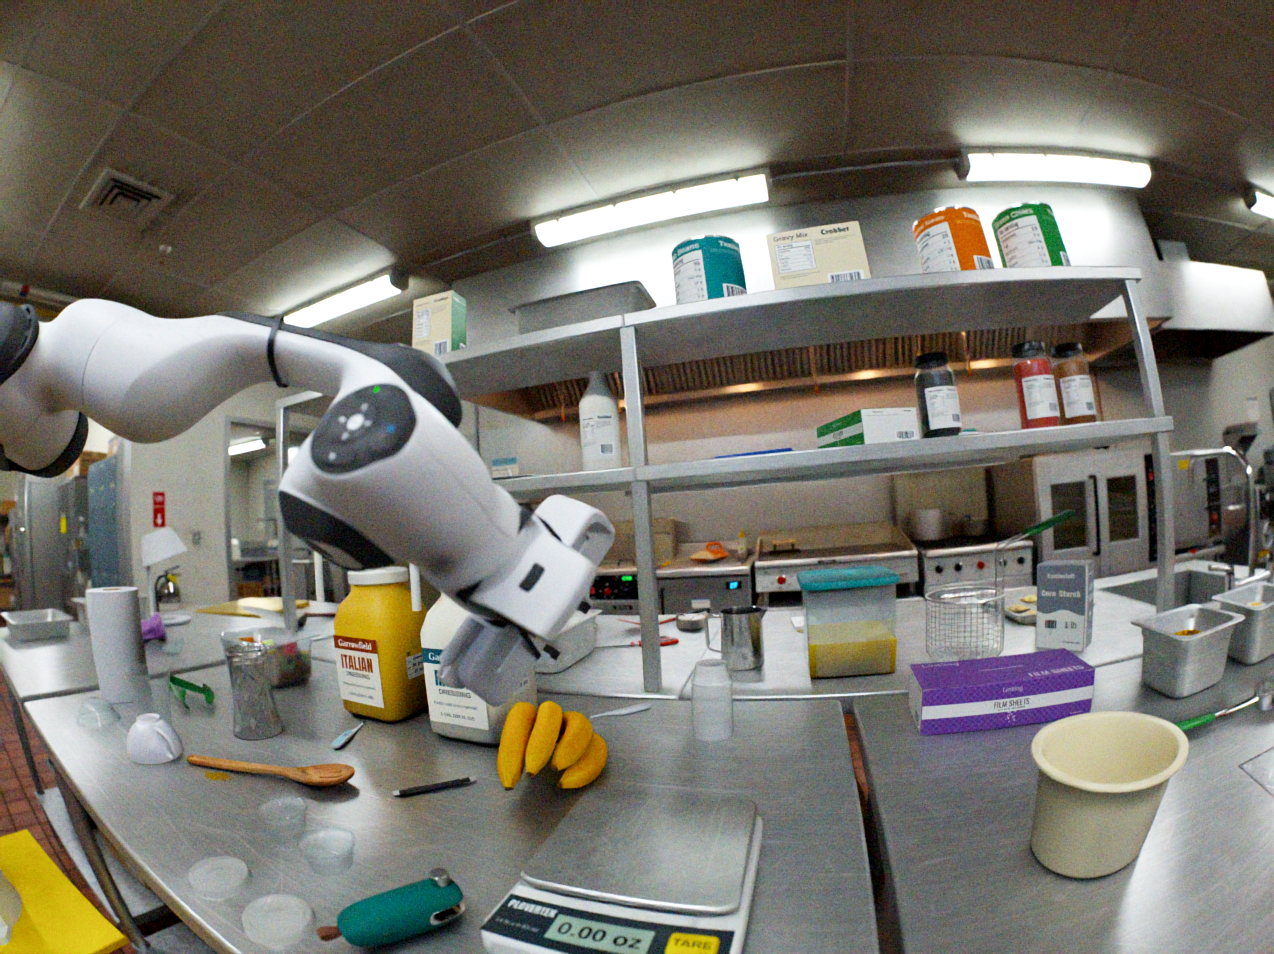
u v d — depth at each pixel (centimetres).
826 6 118.9
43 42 54.1
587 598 51.2
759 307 91.1
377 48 129.2
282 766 59.9
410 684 83.4
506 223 257.1
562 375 131.0
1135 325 64.9
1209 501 181.0
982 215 210.8
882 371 324.1
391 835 46.4
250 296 290.3
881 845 41.2
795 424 359.8
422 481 28.0
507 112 173.2
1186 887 12.5
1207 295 168.3
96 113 103.2
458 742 73.3
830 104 168.7
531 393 405.9
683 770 61.4
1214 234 171.8
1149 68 84.7
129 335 31.1
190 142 143.7
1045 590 80.0
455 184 216.9
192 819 41.4
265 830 43.2
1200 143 104.9
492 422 445.6
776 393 365.5
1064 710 50.9
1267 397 198.5
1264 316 142.4
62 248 169.5
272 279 275.0
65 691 69.4
